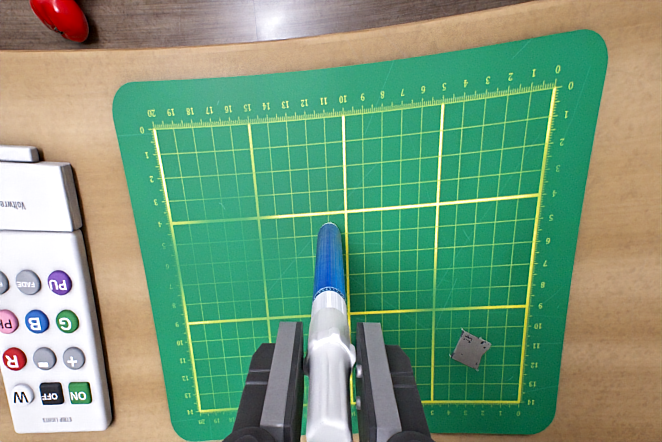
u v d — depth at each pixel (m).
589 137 0.198
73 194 0.217
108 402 0.253
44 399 0.243
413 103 0.196
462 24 0.189
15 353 0.236
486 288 0.221
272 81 0.196
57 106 0.208
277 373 0.094
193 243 0.221
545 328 0.226
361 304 0.227
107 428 0.263
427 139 0.200
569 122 0.196
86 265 0.228
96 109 0.208
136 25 1.012
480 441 0.253
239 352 0.240
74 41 1.030
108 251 0.229
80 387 0.241
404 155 0.203
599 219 0.212
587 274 0.220
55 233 0.218
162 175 0.212
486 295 0.222
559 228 0.210
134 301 0.237
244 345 0.238
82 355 0.236
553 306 0.222
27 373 0.242
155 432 0.263
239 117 0.201
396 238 0.215
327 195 0.210
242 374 0.244
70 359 0.236
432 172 0.205
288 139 0.203
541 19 0.188
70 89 0.206
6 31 1.034
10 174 0.209
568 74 0.191
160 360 0.248
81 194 0.220
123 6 1.002
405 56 0.194
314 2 0.976
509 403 0.240
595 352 0.232
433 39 0.191
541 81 0.192
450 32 0.190
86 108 0.208
